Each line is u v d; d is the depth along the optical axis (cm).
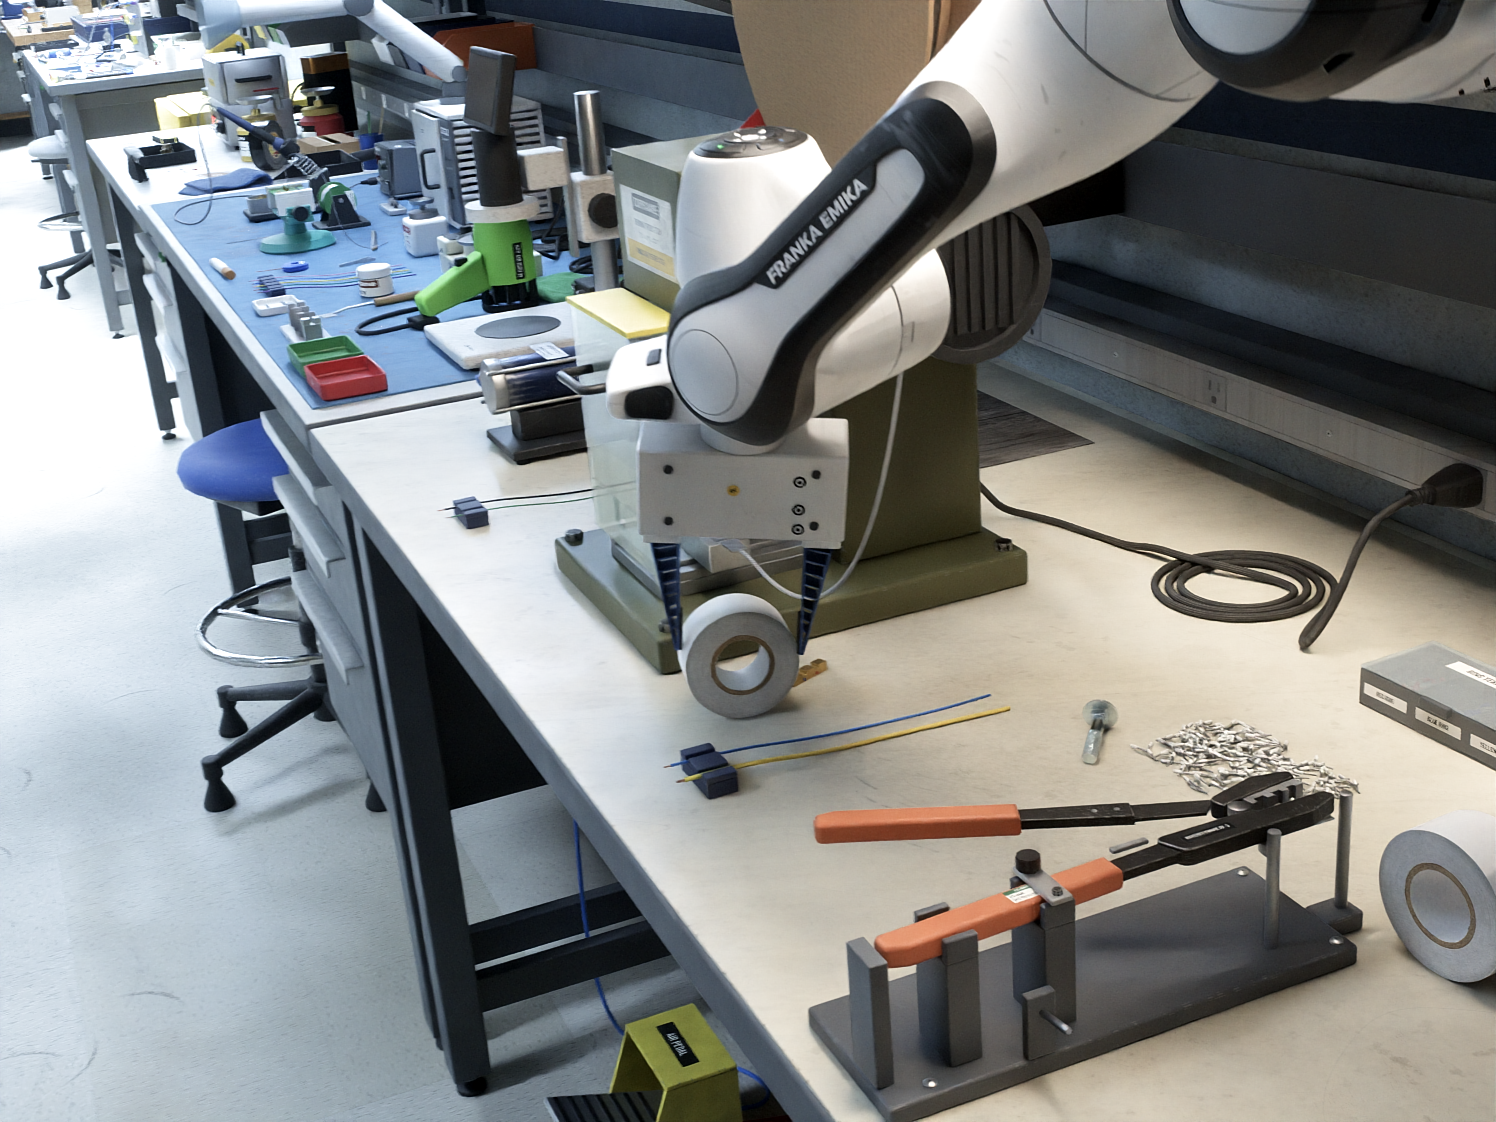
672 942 107.5
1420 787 112.5
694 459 116.4
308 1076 242.4
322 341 235.3
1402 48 67.3
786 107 125.3
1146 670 130.9
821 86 119.5
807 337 94.4
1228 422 173.0
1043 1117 86.8
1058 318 179.5
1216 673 129.5
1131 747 119.9
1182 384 162.6
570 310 238.6
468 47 322.1
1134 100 83.8
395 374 224.0
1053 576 148.4
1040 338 183.4
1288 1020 92.1
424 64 305.6
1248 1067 89.0
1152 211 164.3
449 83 307.2
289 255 300.9
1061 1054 89.6
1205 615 137.9
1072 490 166.9
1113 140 86.1
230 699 338.4
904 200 88.1
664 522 119.0
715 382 98.1
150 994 263.4
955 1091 87.6
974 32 86.3
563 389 188.7
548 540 165.8
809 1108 90.3
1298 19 67.2
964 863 108.5
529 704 133.9
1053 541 155.6
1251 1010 93.1
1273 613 136.8
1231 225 154.3
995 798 115.5
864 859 109.9
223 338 392.8
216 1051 249.2
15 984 268.7
